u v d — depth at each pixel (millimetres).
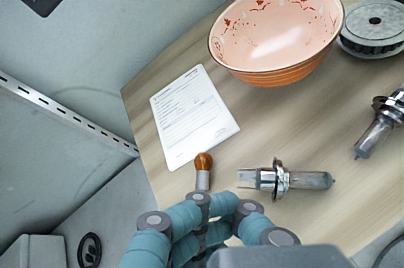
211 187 220
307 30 217
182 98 299
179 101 300
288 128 207
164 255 75
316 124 195
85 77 365
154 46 391
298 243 89
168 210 100
